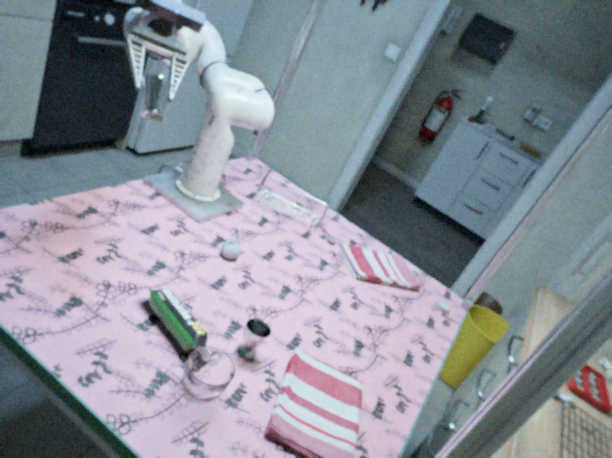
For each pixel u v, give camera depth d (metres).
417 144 4.789
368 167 4.858
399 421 1.019
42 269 0.944
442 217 4.507
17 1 2.010
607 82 2.530
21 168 2.467
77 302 0.915
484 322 2.580
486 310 2.554
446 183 4.348
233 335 1.017
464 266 3.849
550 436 0.922
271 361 1.002
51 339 0.827
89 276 0.981
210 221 1.337
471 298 1.571
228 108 1.242
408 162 4.873
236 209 1.446
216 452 0.786
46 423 1.496
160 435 0.770
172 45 0.965
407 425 1.020
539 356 0.426
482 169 4.182
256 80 1.376
